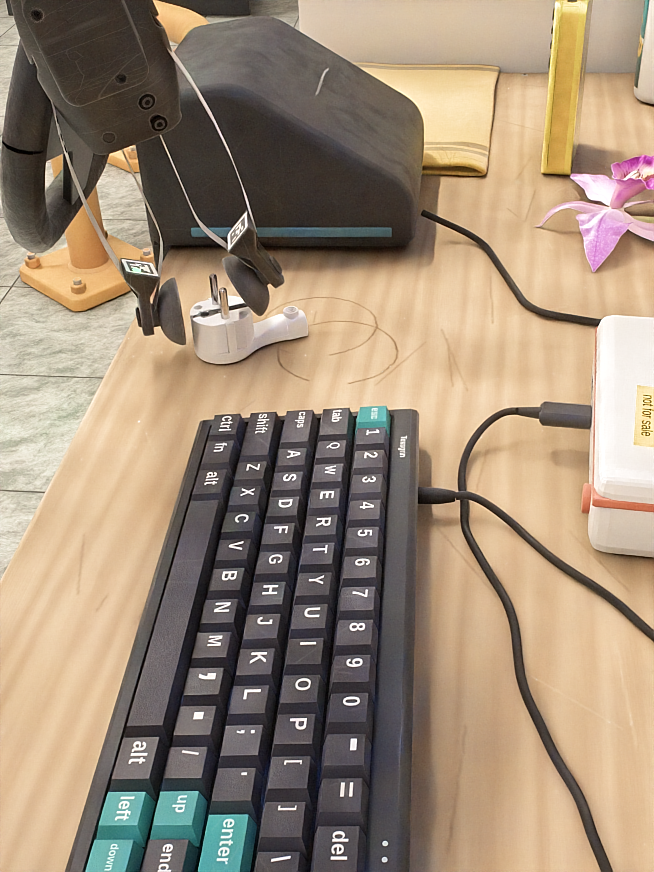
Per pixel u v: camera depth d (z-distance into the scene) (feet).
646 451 1.624
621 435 1.658
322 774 1.283
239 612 1.518
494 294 2.358
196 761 1.304
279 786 1.262
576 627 1.568
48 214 2.661
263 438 1.825
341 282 2.425
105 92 1.664
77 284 7.303
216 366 2.162
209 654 1.442
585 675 1.496
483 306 2.318
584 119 3.171
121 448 1.953
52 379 6.687
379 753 1.315
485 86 3.368
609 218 2.491
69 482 1.879
